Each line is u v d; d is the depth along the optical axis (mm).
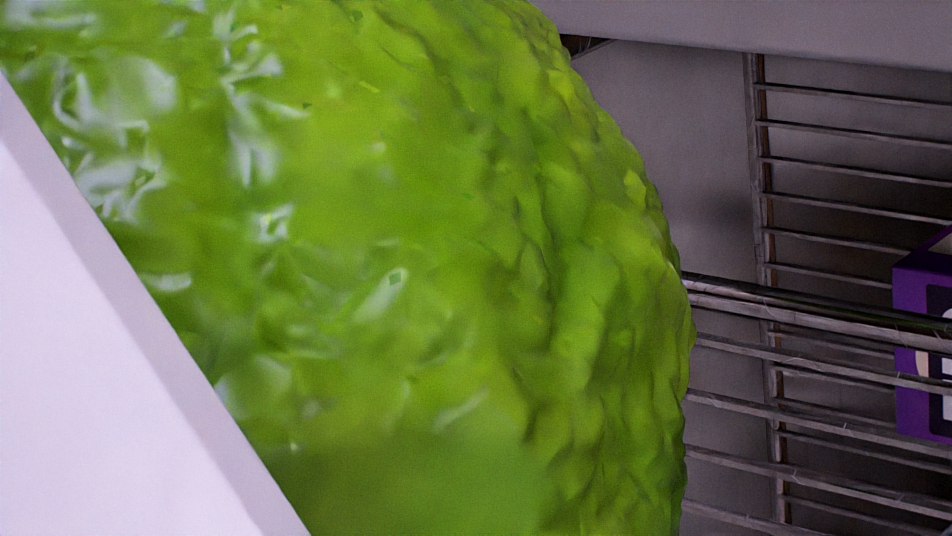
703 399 456
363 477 100
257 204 99
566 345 106
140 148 98
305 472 99
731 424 995
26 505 55
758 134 770
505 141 107
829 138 1025
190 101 100
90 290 66
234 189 99
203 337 97
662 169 917
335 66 102
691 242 944
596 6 436
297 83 101
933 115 1106
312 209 99
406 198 101
